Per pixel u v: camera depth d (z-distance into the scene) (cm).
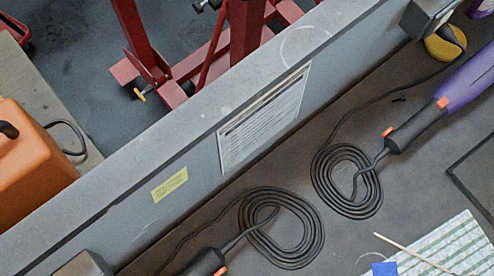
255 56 90.2
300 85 101.5
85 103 221.4
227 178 121.9
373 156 123.5
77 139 131.9
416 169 122.7
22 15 234.8
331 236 117.2
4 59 138.9
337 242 116.7
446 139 125.3
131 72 212.5
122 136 216.9
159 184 91.2
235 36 184.9
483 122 126.9
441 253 115.9
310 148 123.9
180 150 84.4
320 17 93.0
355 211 118.4
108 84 224.5
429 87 129.8
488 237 117.8
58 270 89.3
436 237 117.1
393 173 122.3
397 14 110.9
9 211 112.6
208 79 211.7
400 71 131.1
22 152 105.6
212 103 87.1
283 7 218.0
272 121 108.2
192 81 211.3
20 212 116.5
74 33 232.3
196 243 116.1
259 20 174.2
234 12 170.9
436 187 121.4
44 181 112.8
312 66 98.4
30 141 106.4
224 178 119.9
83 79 225.1
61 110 134.4
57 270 89.4
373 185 120.4
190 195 111.2
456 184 121.2
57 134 132.3
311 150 123.7
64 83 224.3
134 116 219.9
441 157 123.8
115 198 81.6
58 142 131.6
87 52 229.4
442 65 131.8
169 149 84.3
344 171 122.2
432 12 107.7
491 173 121.3
